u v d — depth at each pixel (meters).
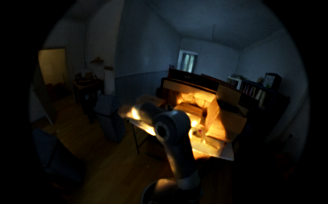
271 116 0.650
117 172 0.807
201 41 3.087
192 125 0.900
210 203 0.541
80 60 1.506
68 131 0.932
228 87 0.837
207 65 3.549
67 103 1.667
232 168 1.016
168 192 0.325
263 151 0.547
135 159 1.096
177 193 0.253
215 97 0.907
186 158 0.227
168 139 0.227
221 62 3.178
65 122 1.056
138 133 1.597
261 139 0.834
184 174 0.220
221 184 0.782
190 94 1.099
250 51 1.606
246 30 0.952
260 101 0.906
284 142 0.371
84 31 1.082
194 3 0.813
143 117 0.302
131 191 0.633
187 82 1.029
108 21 0.805
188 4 0.885
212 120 0.734
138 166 1.003
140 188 0.706
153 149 1.231
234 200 0.486
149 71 2.319
